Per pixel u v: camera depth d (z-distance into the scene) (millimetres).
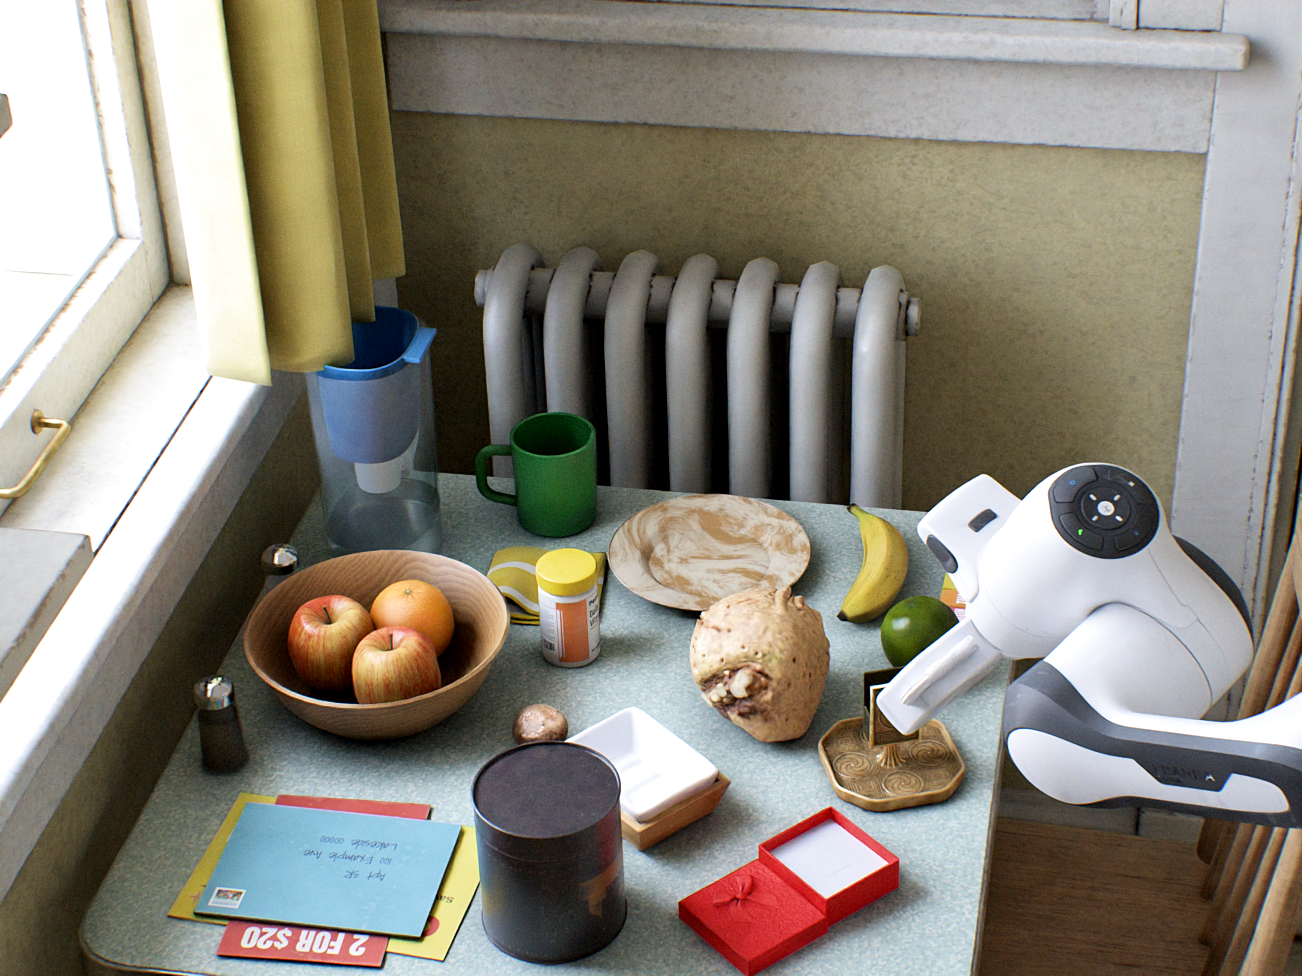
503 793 1939
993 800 2108
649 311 2544
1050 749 1605
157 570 2099
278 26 2088
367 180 2341
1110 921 2405
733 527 2438
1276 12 2377
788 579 2347
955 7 2471
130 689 2197
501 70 2566
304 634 2192
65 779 2028
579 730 2199
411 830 2085
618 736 2133
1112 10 2406
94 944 1998
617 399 2545
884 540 2358
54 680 1950
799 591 2359
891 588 2315
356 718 2131
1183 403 2623
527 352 2616
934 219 2583
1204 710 1645
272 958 1977
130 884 2054
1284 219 2488
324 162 2161
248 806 2117
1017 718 1622
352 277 2298
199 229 2177
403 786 2144
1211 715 2829
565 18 2488
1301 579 2218
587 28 2487
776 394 2652
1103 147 2486
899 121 2512
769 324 2528
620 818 1948
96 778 2139
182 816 2122
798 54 2494
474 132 2631
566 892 1924
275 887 2034
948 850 2055
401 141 2653
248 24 2084
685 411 2536
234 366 2242
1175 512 2695
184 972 1970
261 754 2186
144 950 1990
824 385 2499
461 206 2682
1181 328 2597
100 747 2142
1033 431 2697
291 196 2168
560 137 2615
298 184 2164
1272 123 2437
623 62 2535
